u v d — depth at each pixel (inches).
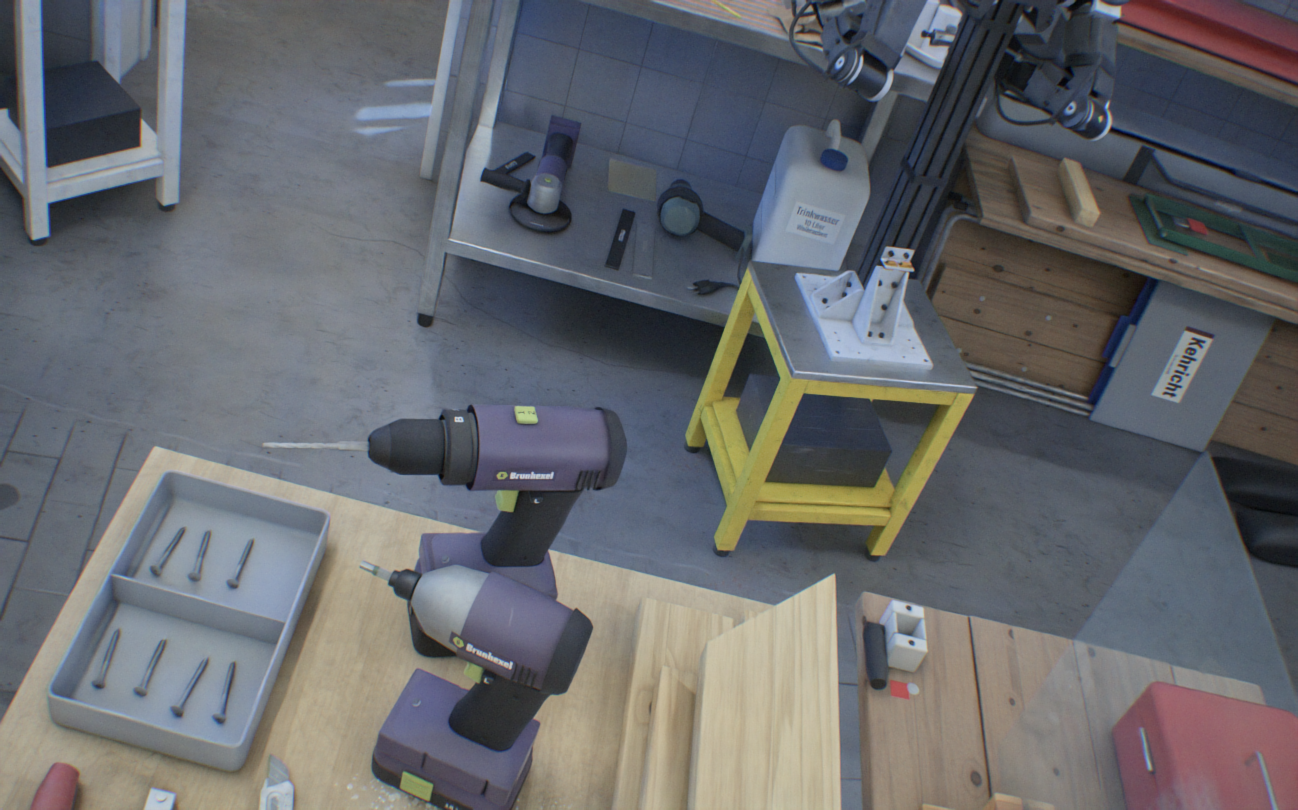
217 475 45.42
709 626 44.60
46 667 37.53
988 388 119.24
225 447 89.09
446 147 93.81
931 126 77.86
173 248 104.59
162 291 100.08
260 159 117.98
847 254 122.70
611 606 45.57
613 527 93.04
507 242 100.79
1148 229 96.16
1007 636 51.13
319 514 43.50
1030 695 48.91
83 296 97.18
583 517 93.04
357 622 42.12
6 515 79.31
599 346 109.14
